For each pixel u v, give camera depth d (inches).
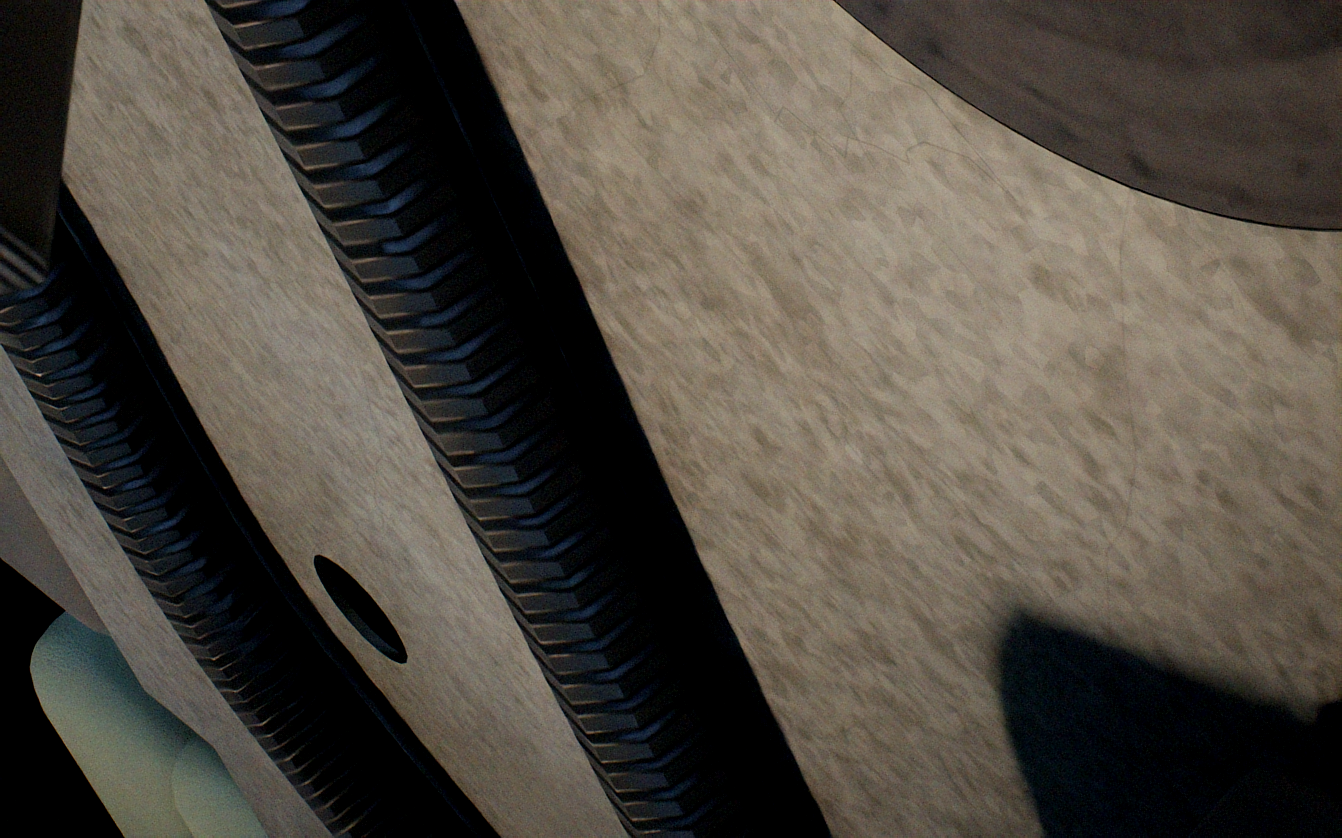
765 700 12.08
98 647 29.13
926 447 9.42
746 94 8.85
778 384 10.00
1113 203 7.65
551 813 15.79
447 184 10.39
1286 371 7.52
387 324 10.67
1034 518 9.14
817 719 11.74
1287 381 7.54
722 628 11.94
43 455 20.26
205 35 12.28
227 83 12.45
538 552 11.31
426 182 10.34
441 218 10.43
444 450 11.07
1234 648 8.67
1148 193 6.02
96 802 34.22
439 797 17.28
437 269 10.50
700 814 12.15
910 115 8.17
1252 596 8.39
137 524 16.48
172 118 13.34
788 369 9.86
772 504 10.71
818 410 9.88
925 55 6.35
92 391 15.91
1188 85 5.67
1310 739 8.66
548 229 10.72
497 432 10.92
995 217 8.16
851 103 8.38
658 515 11.69
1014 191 7.99
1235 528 8.22
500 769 16.04
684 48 8.97
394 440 13.80
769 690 11.97
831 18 8.17
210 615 16.83
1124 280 7.84
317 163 10.23
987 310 8.53
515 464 11.03
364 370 13.48
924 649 10.46
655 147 9.58
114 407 16.03
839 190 8.77
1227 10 5.43
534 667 14.34
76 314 15.72
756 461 10.57
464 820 17.41
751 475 10.69
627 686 11.73
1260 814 8.34
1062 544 9.10
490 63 10.18
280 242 13.25
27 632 32.97
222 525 16.79
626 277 10.44
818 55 8.36
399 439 13.73
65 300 15.66
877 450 9.72
